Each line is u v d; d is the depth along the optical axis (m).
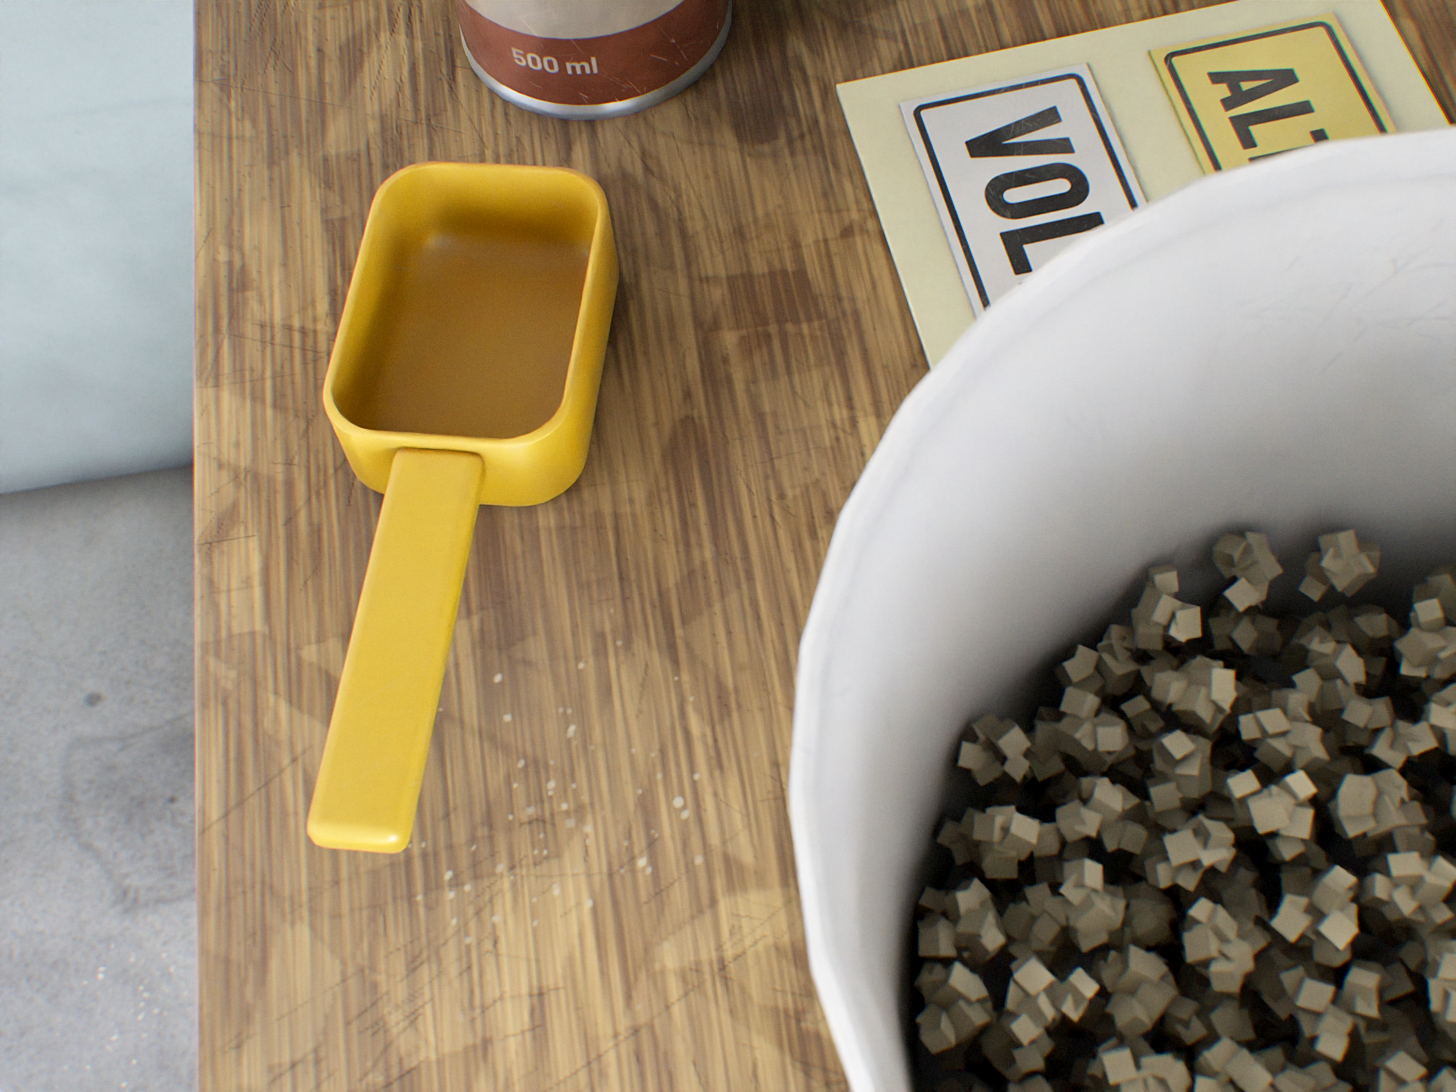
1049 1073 0.309
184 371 1.547
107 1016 1.415
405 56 0.446
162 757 1.521
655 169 0.424
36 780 1.516
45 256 1.401
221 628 0.370
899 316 0.399
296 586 0.374
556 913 0.337
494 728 0.356
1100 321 0.253
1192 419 0.285
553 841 0.344
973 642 0.286
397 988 0.332
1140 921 0.289
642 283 0.407
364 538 0.379
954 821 0.321
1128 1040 0.287
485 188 0.395
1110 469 0.284
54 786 1.513
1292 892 0.293
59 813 1.501
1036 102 0.424
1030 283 0.240
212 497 0.386
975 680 0.296
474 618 0.368
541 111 0.432
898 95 0.428
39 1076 1.395
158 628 1.581
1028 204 0.409
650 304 0.404
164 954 1.437
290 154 0.432
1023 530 0.278
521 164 0.427
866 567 0.231
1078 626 0.318
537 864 0.342
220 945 0.337
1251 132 0.416
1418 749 0.292
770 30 0.443
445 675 0.362
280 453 0.390
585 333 0.368
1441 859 0.281
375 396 0.389
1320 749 0.294
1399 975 0.295
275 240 0.419
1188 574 0.322
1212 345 0.271
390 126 0.435
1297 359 0.280
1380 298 0.271
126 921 1.452
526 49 0.416
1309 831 0.285
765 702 0.356
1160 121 0.420
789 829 0.342
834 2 0.447
